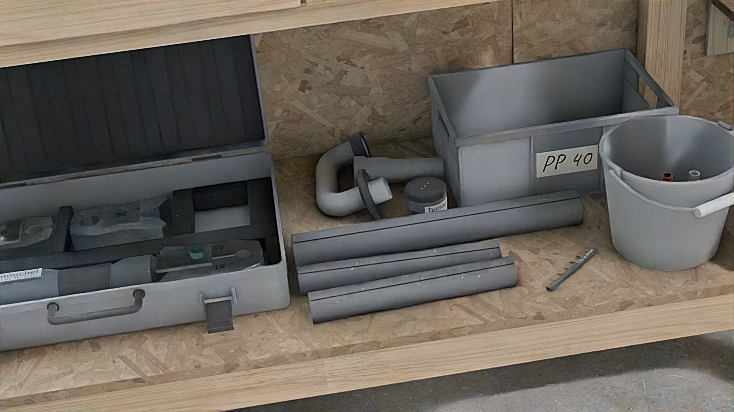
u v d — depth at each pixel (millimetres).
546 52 1948
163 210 1790
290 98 1923
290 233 1751
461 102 1910
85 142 1816
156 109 1808
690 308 1563
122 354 1526
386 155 1939
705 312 1571
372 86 1934
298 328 1542
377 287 1542
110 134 1817
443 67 1934
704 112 2062
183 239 1699
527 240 1679
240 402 1535
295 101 1928
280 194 1856
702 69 2012
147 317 1554
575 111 1953
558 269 1609
